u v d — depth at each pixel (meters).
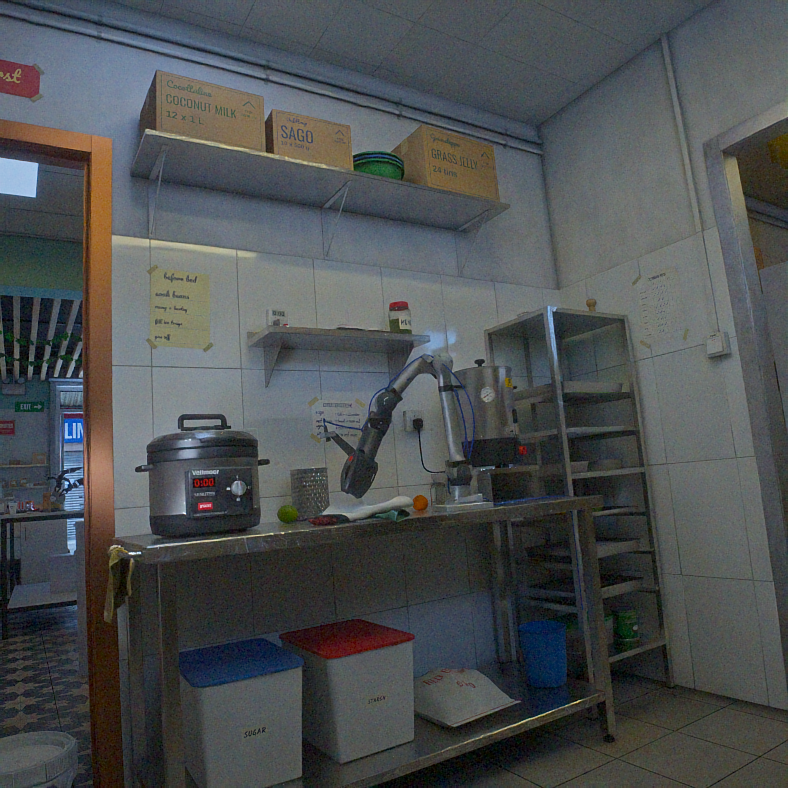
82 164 2.097
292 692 1.621
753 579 2.262
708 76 2.428
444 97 2.947
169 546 1.415
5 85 1.955
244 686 1.561
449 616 2.470
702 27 2.446
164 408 2.046
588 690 2.086
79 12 2.091
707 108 2.434
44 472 8.053
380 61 2.653
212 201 2.262
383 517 1.746
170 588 1.429
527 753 2.023
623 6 2.416
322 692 1.731
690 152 2.501
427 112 2.878
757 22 2.253
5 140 1.932
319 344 2.273
